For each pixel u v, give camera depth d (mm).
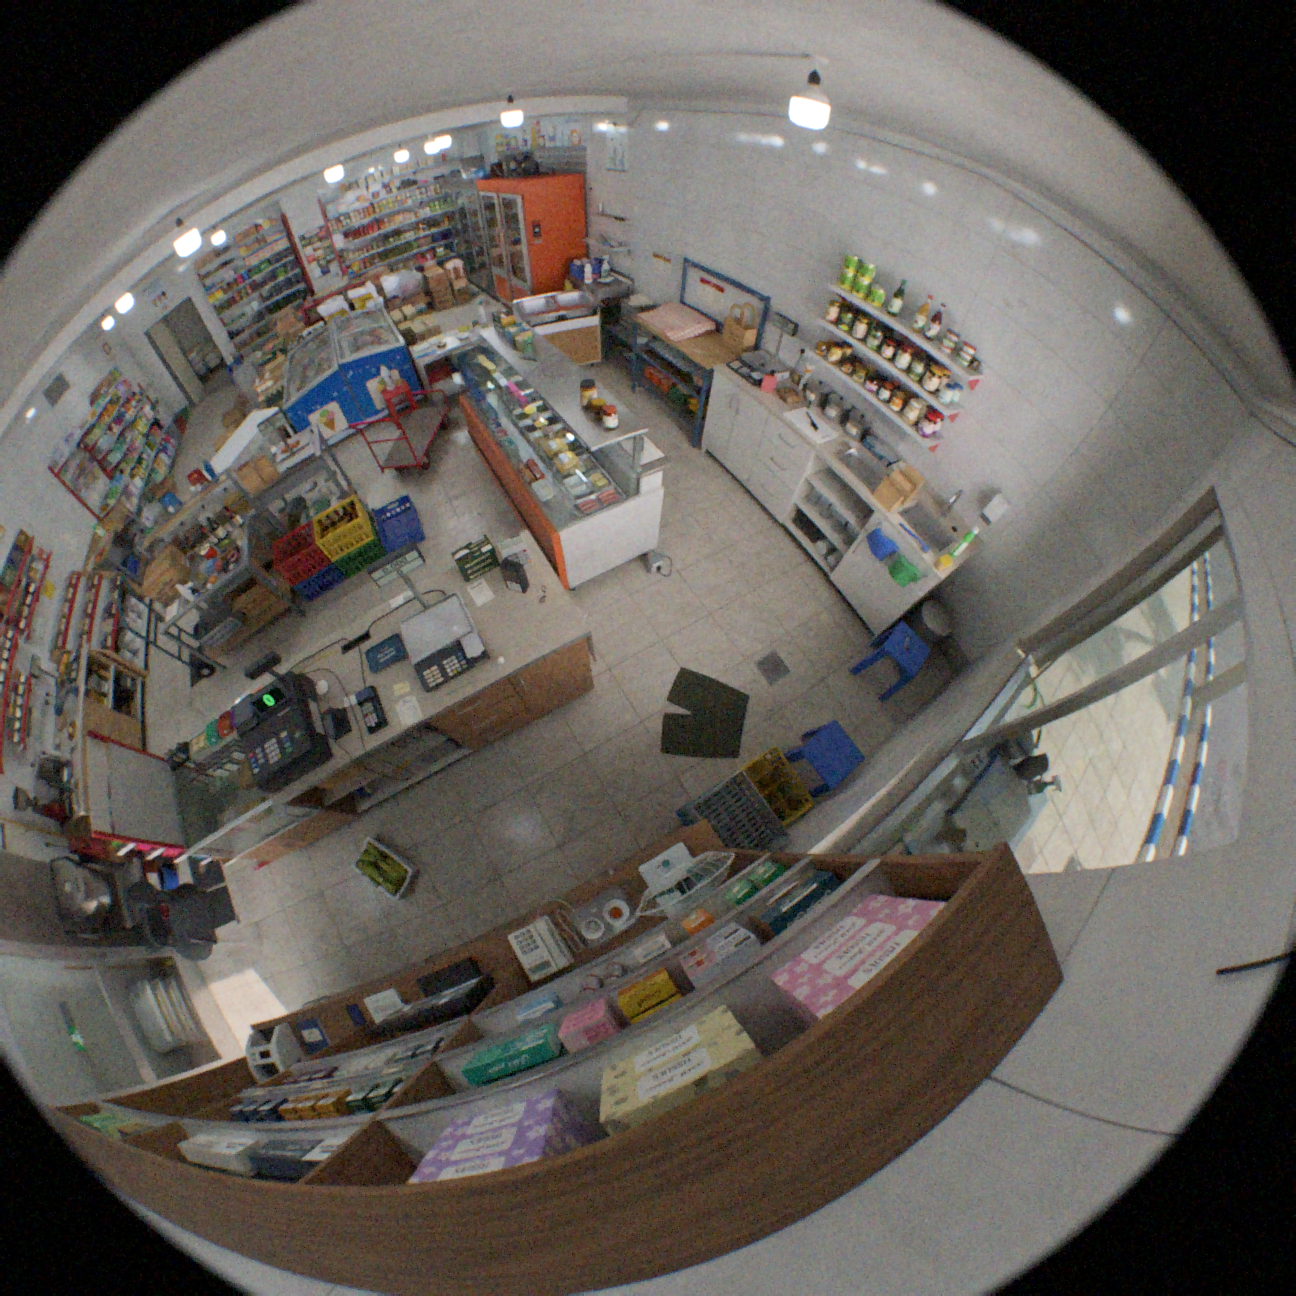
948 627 2452
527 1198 181
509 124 1245
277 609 2771
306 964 1964
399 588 3041
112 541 2600
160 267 2111
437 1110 383
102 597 2328
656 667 2795
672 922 956
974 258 1079
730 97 1191
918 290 1507
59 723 1584
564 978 894
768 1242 137
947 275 1290
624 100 1657
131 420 2942
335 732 1685
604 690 2734
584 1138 348
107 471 2705
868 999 261
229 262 3056
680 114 1558
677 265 2947
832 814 1816
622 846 2366
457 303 5228
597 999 675
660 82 1022
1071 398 1106
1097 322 718
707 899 978
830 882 648
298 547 2807
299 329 4024
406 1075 578
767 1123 218
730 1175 193
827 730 2199
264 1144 260
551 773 2530
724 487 3426
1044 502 1566
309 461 2498
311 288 4462
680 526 3249
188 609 2123
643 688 2739
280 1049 1009
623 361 4032
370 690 1717
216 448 3662
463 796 2465
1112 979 164
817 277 2008
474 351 3633
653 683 2753
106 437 2468
